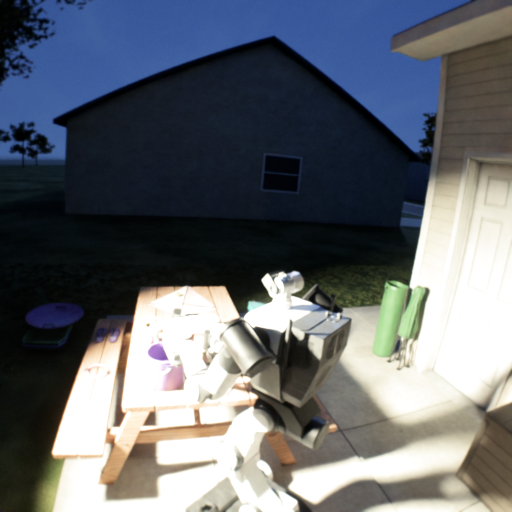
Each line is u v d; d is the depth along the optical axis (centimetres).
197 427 166.4
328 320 102.1
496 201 243.1
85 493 146.2
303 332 93.2
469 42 230.1
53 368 249.9
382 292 537.6
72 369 254.4
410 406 252.5
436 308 289.3
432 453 199.2
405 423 231.7
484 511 147.9
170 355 128.6
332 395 265.4
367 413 243.6
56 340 285.3
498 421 155.3
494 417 158.9
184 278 513.6
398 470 185.6
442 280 283.9
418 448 204.8
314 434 102.6
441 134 283.3
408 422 232.8
